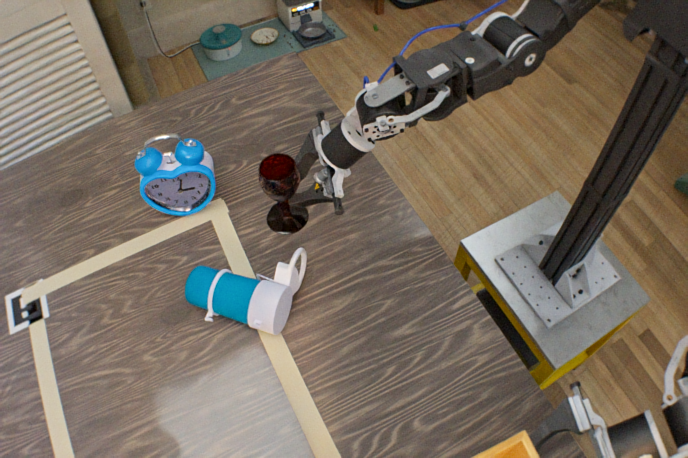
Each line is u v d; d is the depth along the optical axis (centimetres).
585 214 88.3
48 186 87.0
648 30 62.4
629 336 149.7
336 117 94.5
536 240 113.5
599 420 49.3
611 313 104.3
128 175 87.7
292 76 101.7
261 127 93.4
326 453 61.1
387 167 190.5
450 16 249.0
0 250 79.1
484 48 61.8
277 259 77.3
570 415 50.7
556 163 191.1
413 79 60.4
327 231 80.0
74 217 82.7
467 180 186.4
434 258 76.9
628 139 71.3
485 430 62.2
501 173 188.2
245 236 79.8
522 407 63.7
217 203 83.6
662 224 173.9
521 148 195.5
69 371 67.0
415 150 195.2
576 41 238.6
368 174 86.4
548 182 185.6
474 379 66.2
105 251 78.6
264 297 66.0
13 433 61.3
